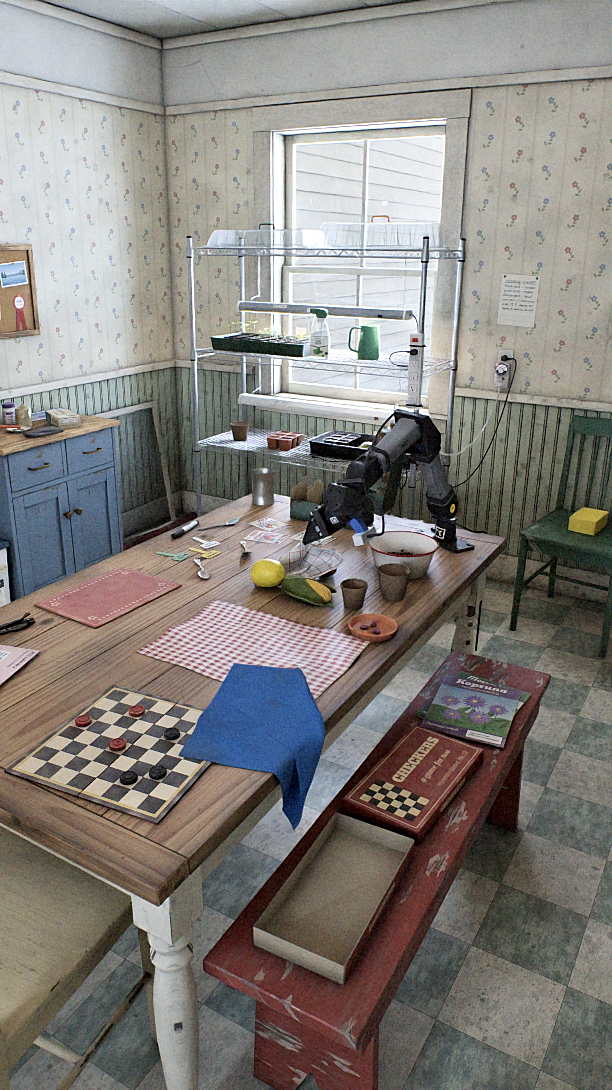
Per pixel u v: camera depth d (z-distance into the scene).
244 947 1.315
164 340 4.438
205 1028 1.646
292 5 3.380
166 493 4.562
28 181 3.450
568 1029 1.647
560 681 3.003
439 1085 1.533
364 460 1.928
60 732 1.380
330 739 1.599
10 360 3.553
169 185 4.207
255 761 1.313
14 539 3.238
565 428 3.520
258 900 1.412
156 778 1.259
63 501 3.438
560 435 3.540
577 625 3.451
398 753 1.775
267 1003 1.239
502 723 1.931
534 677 2.160
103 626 1.774
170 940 1.175
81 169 3.692
